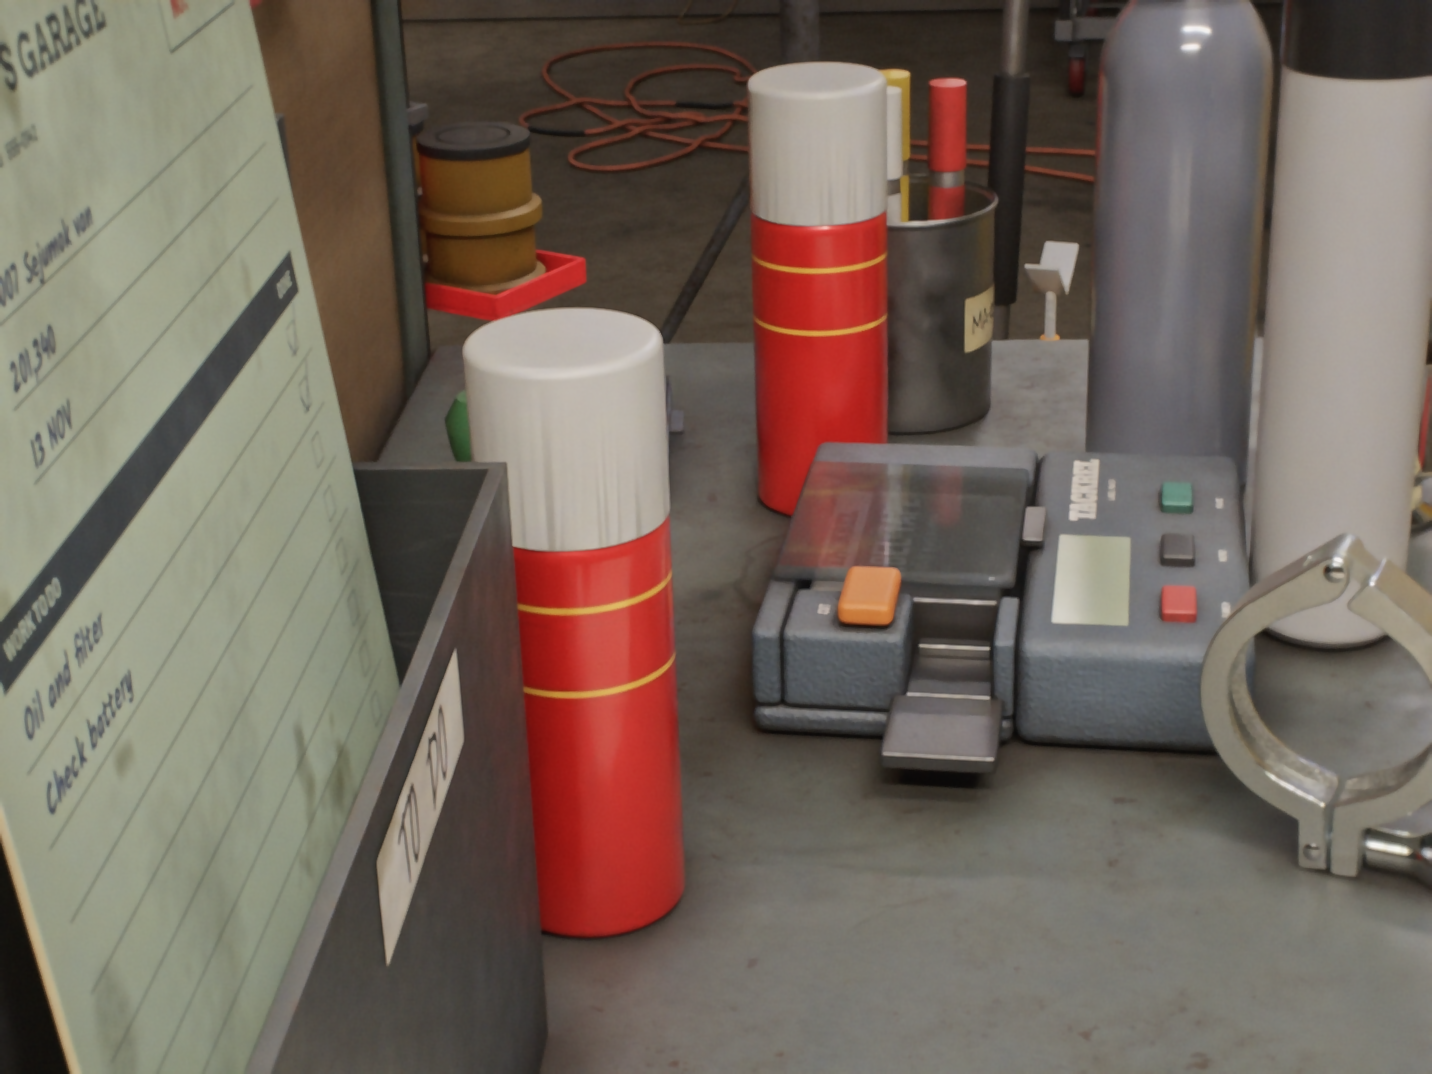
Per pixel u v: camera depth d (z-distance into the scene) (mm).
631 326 637
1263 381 810
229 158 489
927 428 1028
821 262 902
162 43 455
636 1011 645
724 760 771
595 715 647
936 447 907
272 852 469
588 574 630
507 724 569
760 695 776
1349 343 778
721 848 721
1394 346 780
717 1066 621
